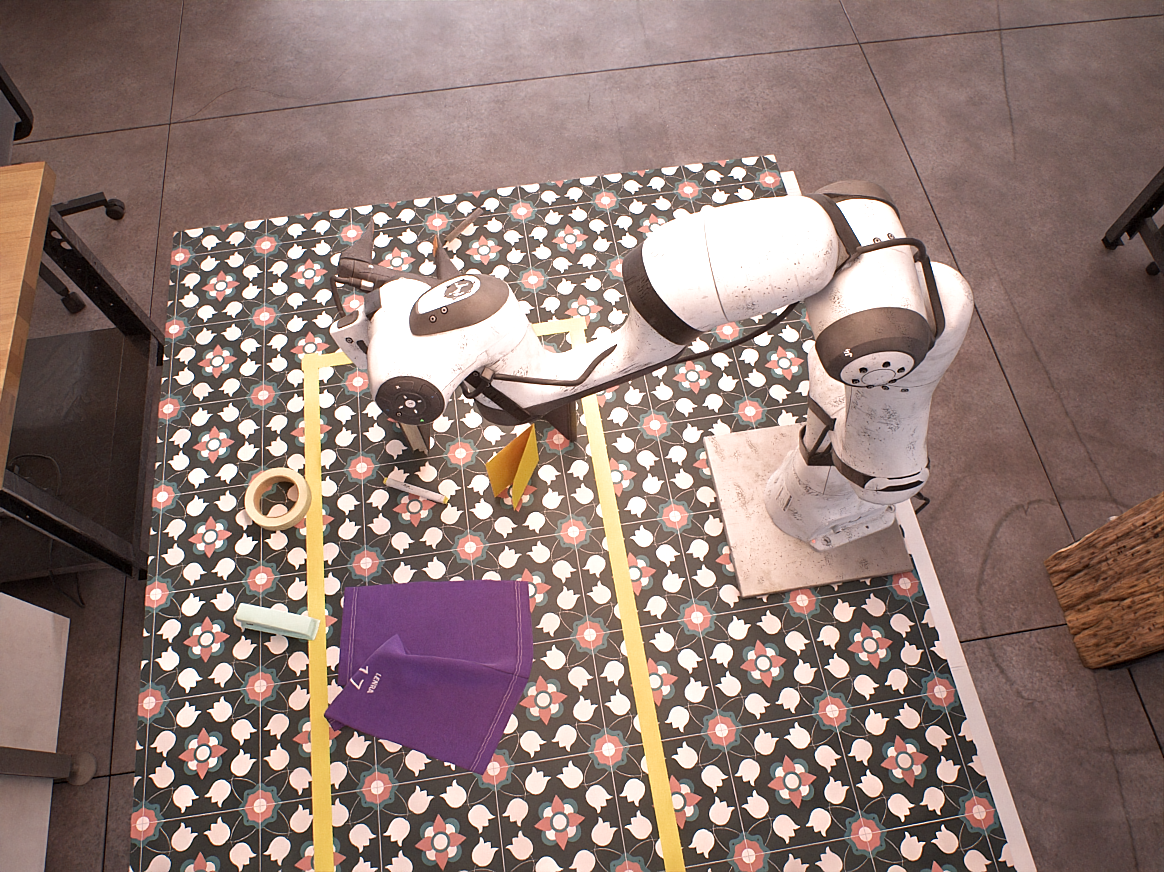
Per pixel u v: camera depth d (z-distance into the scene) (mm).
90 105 2820
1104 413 2262
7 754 1617
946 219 2562
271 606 1333
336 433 1468
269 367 1529
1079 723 1907
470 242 1651
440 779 1217
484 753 1230
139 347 2168
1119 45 2908
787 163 2667
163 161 2701
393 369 796
